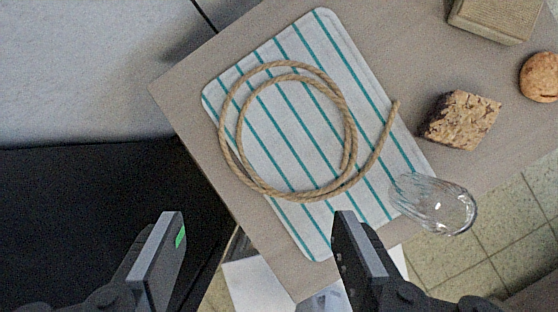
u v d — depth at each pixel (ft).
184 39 1.552
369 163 1.225
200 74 1.258
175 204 2.490
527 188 3.580
